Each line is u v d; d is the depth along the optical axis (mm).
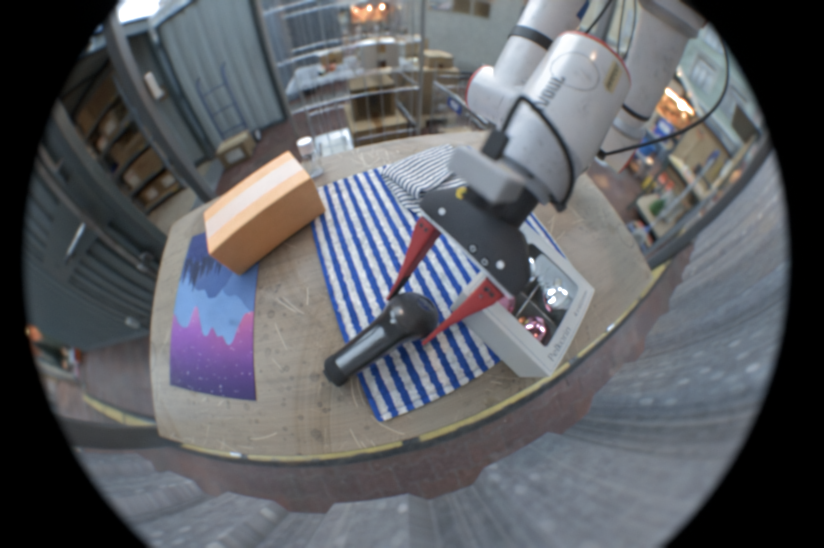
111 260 313
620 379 142
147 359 835
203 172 1887
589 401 847
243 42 1087
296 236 357
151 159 1159
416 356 267
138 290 509
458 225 181
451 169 110
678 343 106
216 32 777
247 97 1692
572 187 110
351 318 290
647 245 1294
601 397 141
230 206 283
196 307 285
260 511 77
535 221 372
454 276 319
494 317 216
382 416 229
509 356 235
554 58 88
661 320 171
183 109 1227
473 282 235
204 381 225
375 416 229
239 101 1670
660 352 128
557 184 120
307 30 2088
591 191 436
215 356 249
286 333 279
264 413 220
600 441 90
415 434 221
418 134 1325
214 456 619
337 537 62
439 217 192
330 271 322
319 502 618
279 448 197
